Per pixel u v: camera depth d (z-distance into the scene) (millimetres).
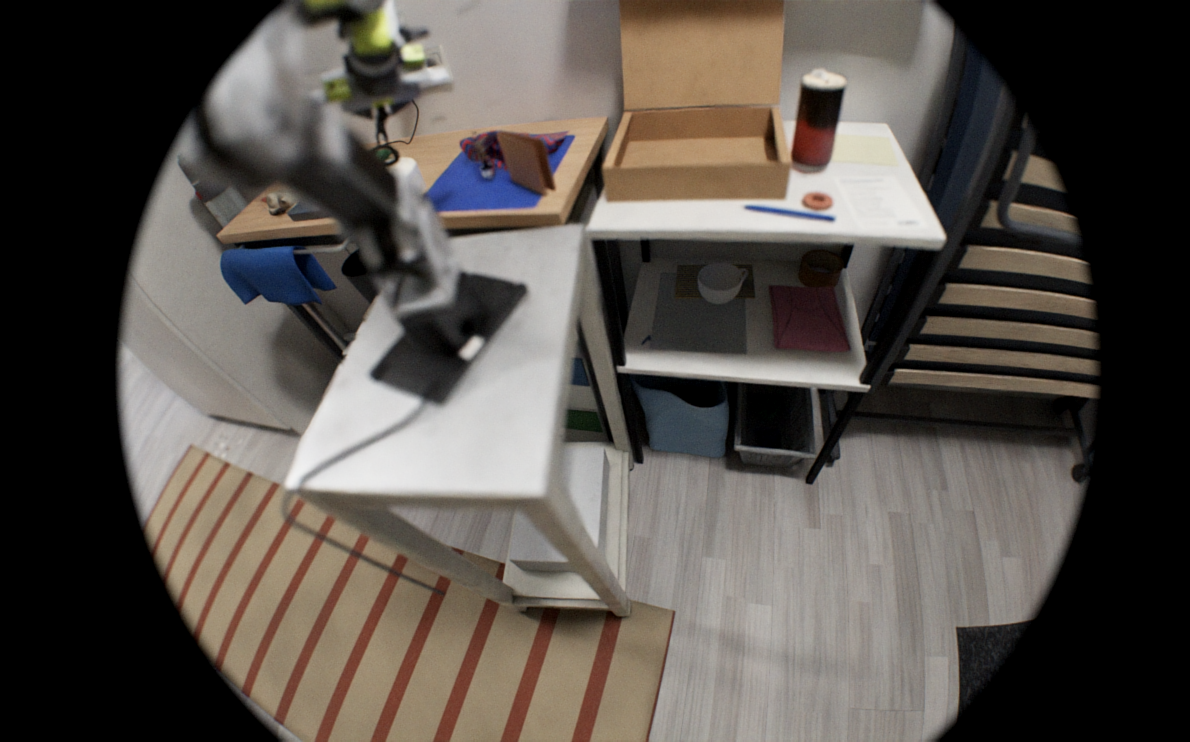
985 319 791
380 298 641
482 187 777
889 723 838
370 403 513
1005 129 483
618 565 1029
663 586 1122
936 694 848
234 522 1412
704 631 1040
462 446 456
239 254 866
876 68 712
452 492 424
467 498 432
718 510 1225
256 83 212
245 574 1281
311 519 1383
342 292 1617
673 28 707
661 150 802
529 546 987
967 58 557
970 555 1027
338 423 501
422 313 484
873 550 1088
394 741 953
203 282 1189
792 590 1065
